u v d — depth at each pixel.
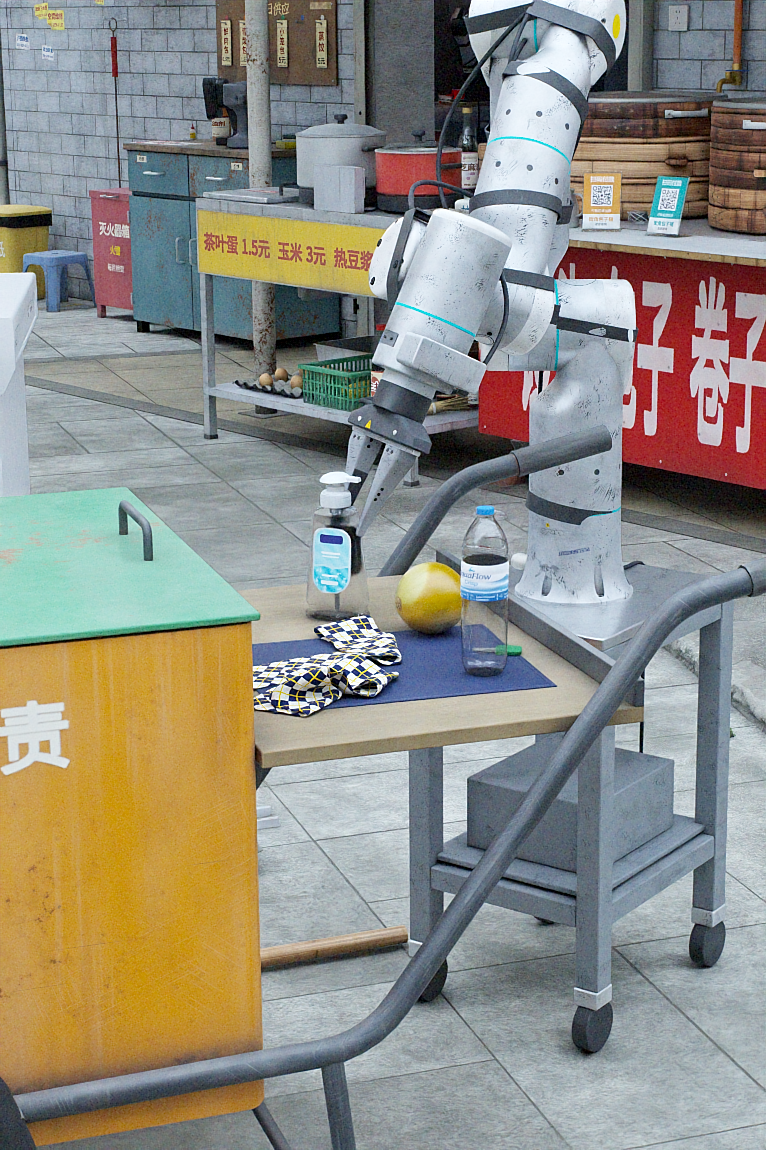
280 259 6.602
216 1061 2.105
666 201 5.630
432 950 2.142
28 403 7.730
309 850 3.616
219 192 6.853
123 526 2.328
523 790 2.960
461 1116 2.746
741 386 5.621
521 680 2.270
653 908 3.369
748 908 3.365
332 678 2.216
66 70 10.249
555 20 2.651
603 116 5.951
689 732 4.180
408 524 5.871
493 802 2.993
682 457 5.818
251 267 6.718
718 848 3.111
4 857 2.006
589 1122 2.728
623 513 5.968
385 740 2.103
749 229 5.606
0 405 3.590
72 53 10.187
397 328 2.443
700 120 5.975
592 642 2.762
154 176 9.085
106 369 8.436
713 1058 2.890
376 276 2.542
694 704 4.344
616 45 2.694
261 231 6.649
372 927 3.311
